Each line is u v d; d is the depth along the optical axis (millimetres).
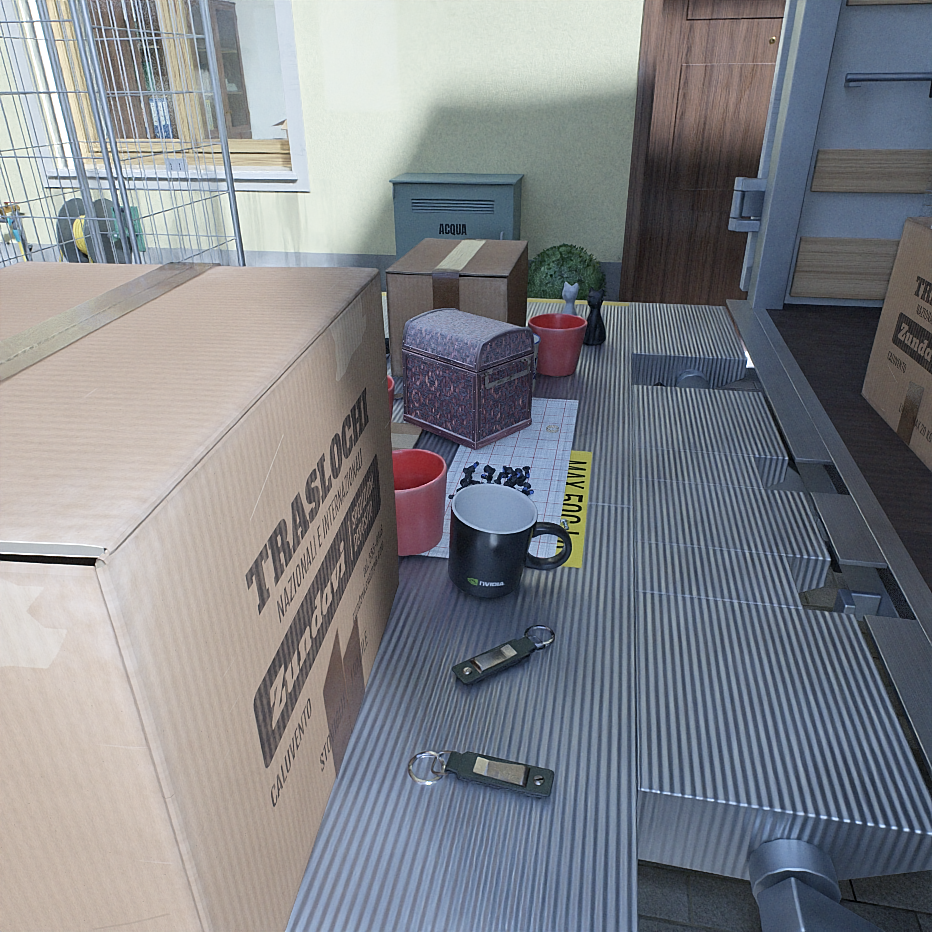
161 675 311
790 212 1666
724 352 1497
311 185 3850
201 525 341
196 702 344
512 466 1064
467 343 1054
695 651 724
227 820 386
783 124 1596
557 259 3428
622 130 3456
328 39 3517
